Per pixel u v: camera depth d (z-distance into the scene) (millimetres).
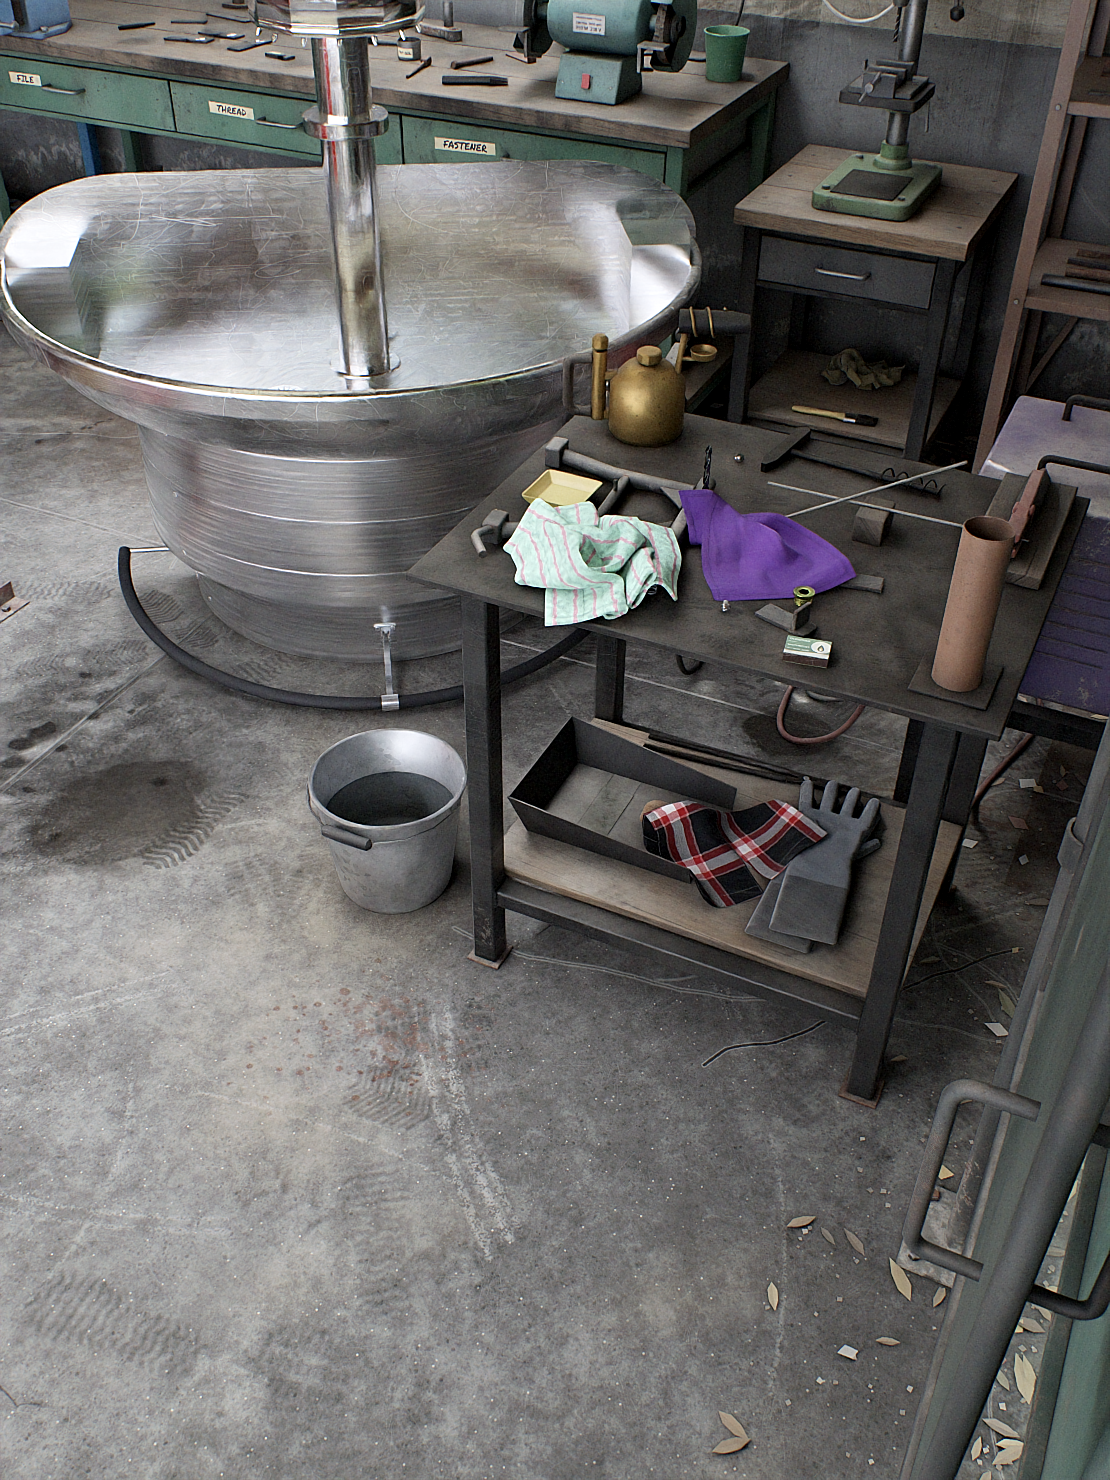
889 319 3702
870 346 3765
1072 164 3275
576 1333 1791
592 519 1834
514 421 2459
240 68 3345
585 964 2281
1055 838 2529
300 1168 1977
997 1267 642
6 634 3001
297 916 2359
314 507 2630
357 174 2592
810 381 3610
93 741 2720
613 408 2081
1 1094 2071
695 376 3627
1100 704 2282
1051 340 3553
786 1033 2174
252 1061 2122
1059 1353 1661
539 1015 2197
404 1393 1728
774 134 3563
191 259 2772
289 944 2310
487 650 1896
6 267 2601
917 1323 1806
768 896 2129
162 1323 1796
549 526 1771
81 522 3379
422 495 2639
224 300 2830
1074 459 2146
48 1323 1794
